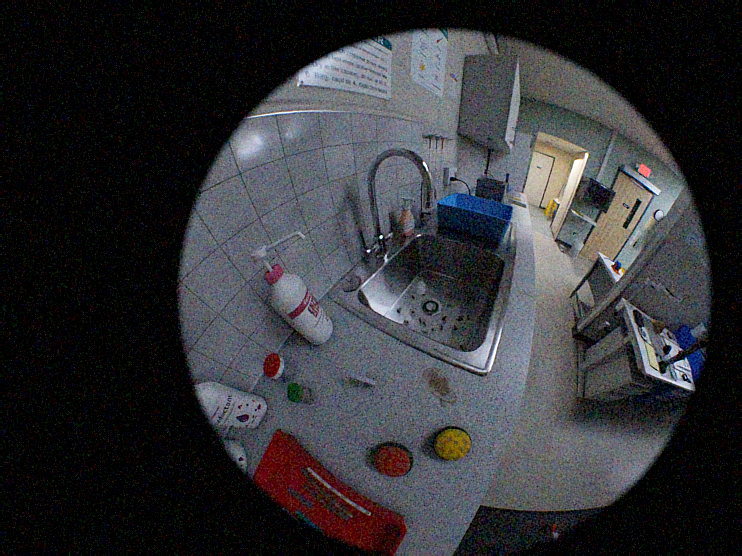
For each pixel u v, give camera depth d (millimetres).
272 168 128
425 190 312
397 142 391
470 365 320
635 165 853
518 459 665
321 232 331
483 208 804
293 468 104
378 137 314
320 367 276
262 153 93
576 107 767
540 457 646
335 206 335
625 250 1937
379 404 251
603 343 965
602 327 1038
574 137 1225
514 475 580
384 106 250
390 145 375
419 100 322
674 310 473
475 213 603
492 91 400
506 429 229
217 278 100
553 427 797
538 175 3930
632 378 513
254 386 184
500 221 582
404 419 238
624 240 1833
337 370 281
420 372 306
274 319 255
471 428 234
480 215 601
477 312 648
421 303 657
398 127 346
